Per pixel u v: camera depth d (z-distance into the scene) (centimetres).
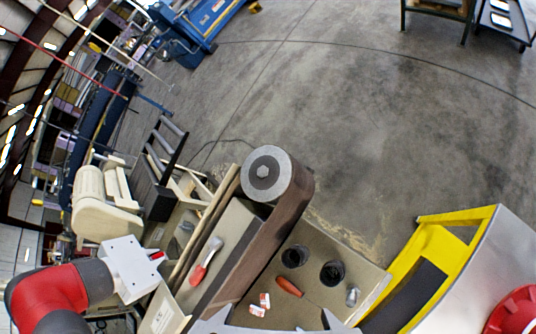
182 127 240.8
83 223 51.6
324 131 132.7
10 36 185.9
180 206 94.1
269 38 208.3
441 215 50.6
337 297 30.8
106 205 61.3
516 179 51.9
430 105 95.6
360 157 113.5
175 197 87.7
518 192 49.5
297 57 171.7
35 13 231.7
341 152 121.4
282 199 31.0
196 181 144.3
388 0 135.0
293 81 163.7
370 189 104.2
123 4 659.5
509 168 56.3
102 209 57.3
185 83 289.0
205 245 36.9
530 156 47.0
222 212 38.8
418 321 22.9
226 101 205.8
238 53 231.9
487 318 13.7
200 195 136.8
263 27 226.2
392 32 124.2
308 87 152.7
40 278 11.3
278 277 36.7
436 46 99.6
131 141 357.1
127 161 334.2
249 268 35.2
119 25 710.6
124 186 89.9
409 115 102.5
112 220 61.6
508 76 61.1
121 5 655.1
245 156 164.0
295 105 153.7
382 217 95.4
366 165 109.9
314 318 31.2
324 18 172.2
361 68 131.4
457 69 87.4
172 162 88.7
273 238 36.6
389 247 87.6
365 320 60.8
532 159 45.7
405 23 112.1
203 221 37.2
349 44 144.4
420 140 94.9
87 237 54.1
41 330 5.5
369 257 91.6
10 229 635.5
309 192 40.2
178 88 191.8
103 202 62.6
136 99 461.9
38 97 684.9
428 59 102.0
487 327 12.4
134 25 633.5
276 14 223.7
